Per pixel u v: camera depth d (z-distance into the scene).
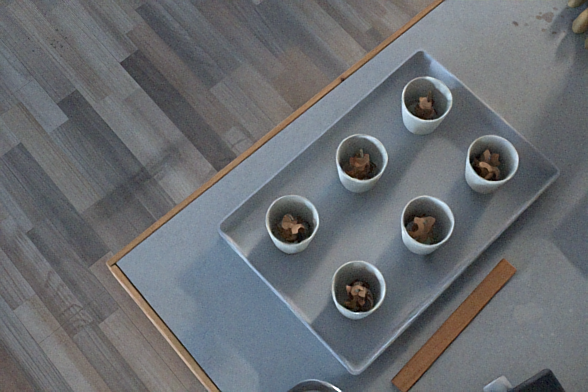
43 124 2.012
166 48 2.094
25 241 1.902
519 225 0.870
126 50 2.091
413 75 0.931
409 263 0.850
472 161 0.884
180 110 2.031
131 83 2.056
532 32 0.957
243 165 0.891
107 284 1.867
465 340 0.824
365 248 0.855
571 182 0.889
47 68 2.069
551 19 0.964
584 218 0.874
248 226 0.862
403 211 0.824
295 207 0.844
